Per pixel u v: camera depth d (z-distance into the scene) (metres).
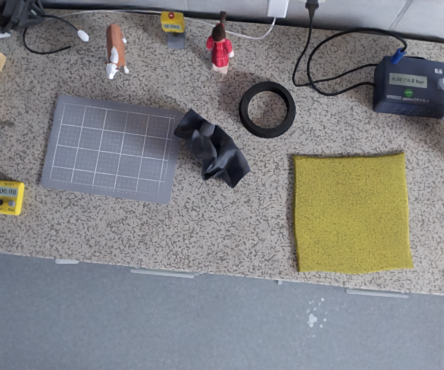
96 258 0.990
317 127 1.034
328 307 1.851
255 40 1.066
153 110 1.037
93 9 1.124
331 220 0.998
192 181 1.016
